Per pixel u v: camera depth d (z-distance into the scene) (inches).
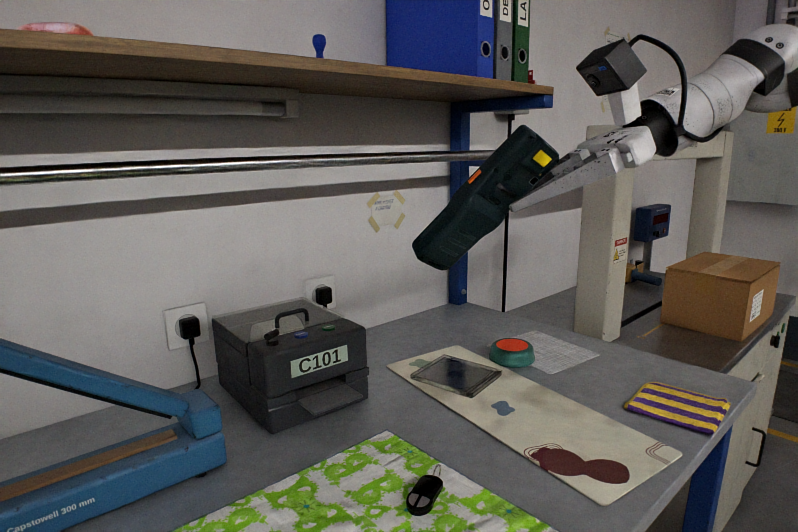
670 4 88.79
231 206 41.03
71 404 35.35
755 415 59.44
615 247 49.49
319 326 35.99
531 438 31.96
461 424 34.05
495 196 22.18
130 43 23.59
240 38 39.14
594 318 51.59
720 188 69.05
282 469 29.44
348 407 36.52
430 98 50.03
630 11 79.30
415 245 23.57
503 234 66.07
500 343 44.34
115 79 30.86
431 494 26.05
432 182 55.84
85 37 22.31
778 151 104.87
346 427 33.89
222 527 24.73
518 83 43.63
